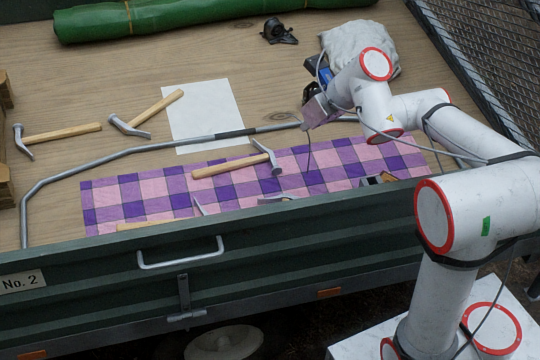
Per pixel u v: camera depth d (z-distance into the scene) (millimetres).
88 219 1670
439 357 1198
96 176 1770
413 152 1874
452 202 942
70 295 1341
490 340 1261
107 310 1438
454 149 1213
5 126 1873
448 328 1146
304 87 2050
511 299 1573
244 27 2252
